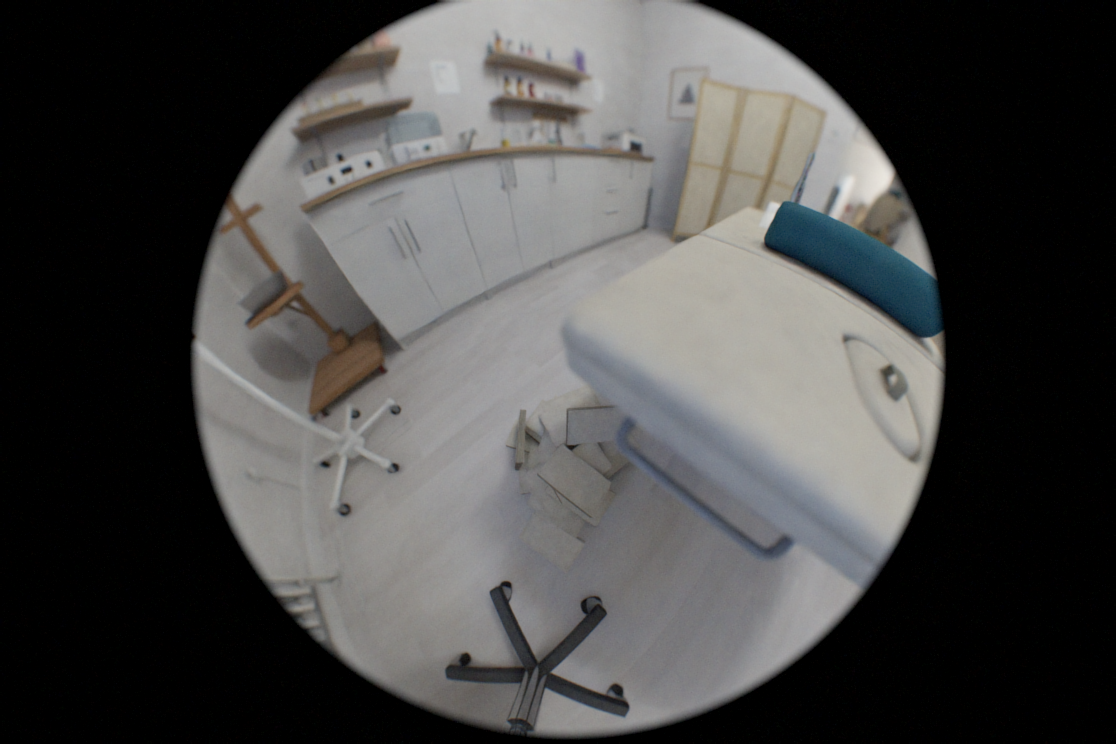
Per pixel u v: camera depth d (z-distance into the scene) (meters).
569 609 0.360
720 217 1.692
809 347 0.137
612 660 0.257
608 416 0.539
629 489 0.574
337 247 0.559
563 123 1.315
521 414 0.620
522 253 1.315
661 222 2.525
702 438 0.121
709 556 0.408
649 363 0.140
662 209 2.392
